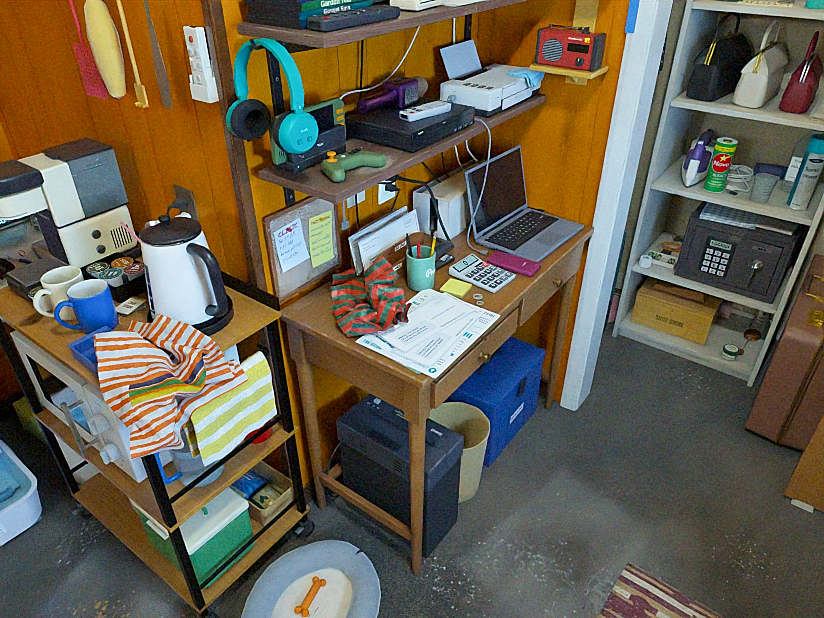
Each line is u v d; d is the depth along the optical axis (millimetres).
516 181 1863
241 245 1387
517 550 1761
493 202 1787
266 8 1081
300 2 1036
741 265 2193
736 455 2061
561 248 1734
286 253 1447
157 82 1225
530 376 2052
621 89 1621
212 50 1135
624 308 2564
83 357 1184
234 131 1122
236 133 1126
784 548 1765
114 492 1788
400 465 1591
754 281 2191
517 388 1973
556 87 1738
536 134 1841
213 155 1295
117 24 1290
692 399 2292
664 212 2571
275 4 1060
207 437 1221
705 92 2033
